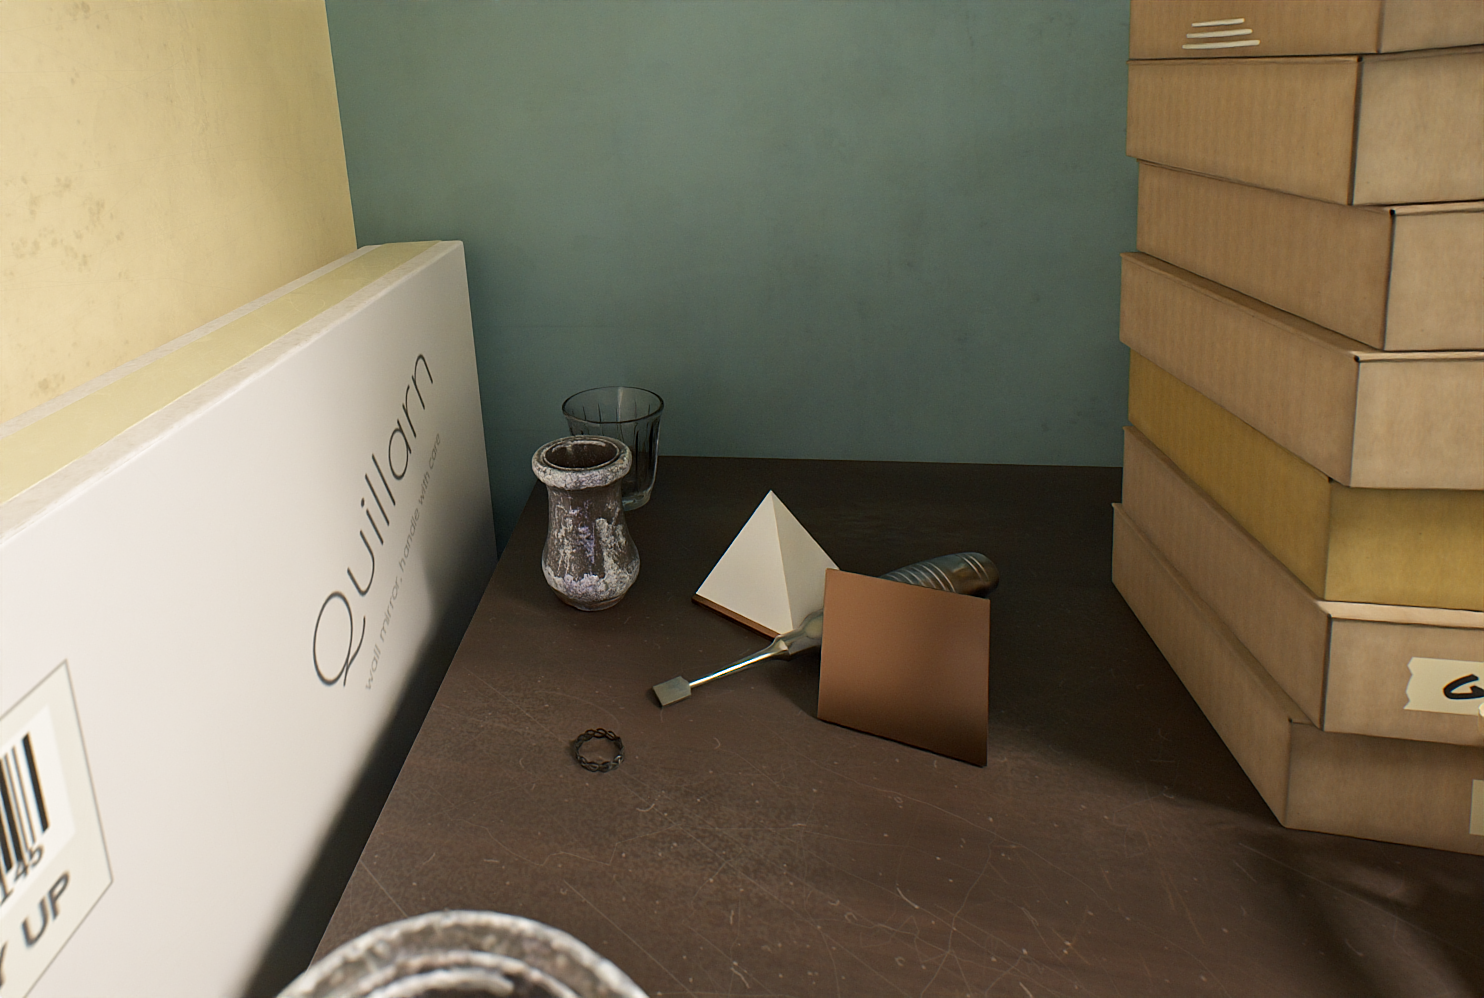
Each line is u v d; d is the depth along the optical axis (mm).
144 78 473
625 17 623
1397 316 260
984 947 278
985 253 584
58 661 261
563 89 647
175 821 309
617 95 636
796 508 565
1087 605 438
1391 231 257
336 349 450
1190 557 371
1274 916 278
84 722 270
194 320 506
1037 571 470
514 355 703
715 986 276
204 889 323
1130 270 405
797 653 413
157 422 326
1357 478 271
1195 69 342
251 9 583
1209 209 349
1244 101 310
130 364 413
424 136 688
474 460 668
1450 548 274
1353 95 256
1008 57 557
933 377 610
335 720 429
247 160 569
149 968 292
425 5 666
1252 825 310
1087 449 590
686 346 659
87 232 426
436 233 702
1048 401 591
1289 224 301
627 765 369
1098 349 575
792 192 613
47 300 400
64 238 412
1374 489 278
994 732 364
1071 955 273
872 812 332
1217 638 347
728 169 623
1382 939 268
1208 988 260
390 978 101
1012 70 558
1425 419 263
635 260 657
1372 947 266
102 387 380
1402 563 279
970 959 275
